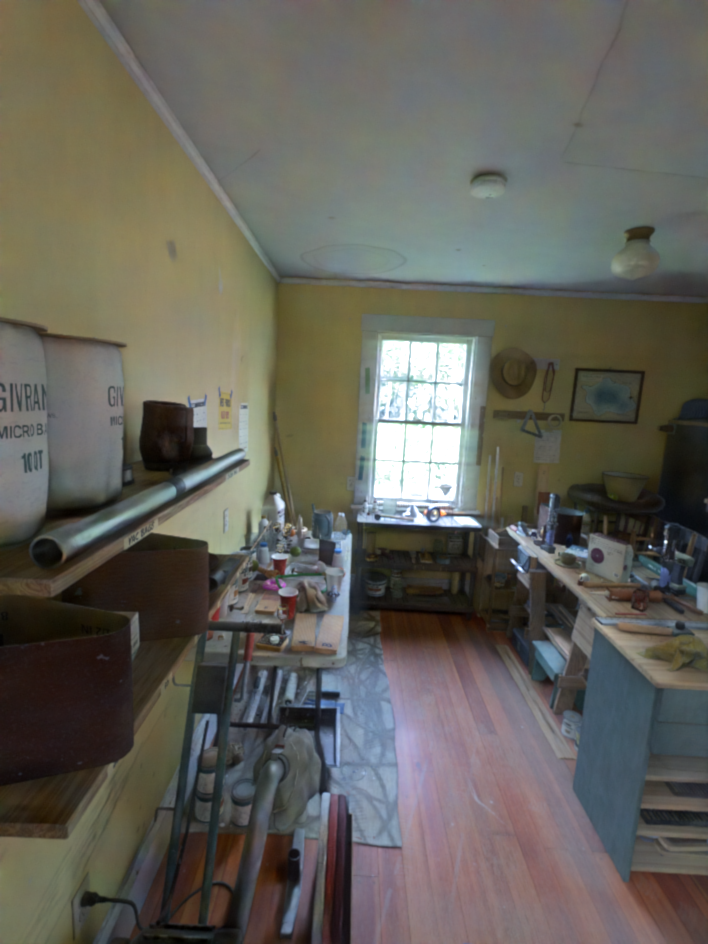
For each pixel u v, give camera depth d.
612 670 1.801
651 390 3.623
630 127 1.432
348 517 3.811
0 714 0.619
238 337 2.444
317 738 1.921
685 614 2.012
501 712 2.544
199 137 1.609
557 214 2.114
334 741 2.216
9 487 0.591
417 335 3.579
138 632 0.952
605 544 2.378
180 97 1.391
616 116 1.381
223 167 1.819
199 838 1.756
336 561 2.460
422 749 2.249
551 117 1.400
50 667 0.630
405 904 1.564
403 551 3.788
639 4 0.995
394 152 1.643
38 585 0.529
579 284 3.329
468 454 3.698
